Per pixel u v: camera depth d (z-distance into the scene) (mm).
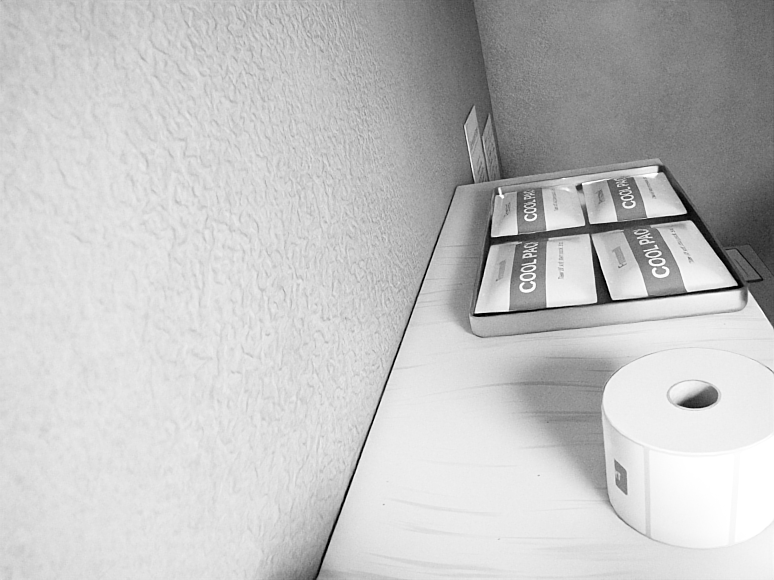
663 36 1675
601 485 369
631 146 1821
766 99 1687
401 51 739
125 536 213
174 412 251
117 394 220
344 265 467
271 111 372
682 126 1768
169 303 256
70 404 197
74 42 214
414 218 703
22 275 184
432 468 417
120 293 228
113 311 223
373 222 550
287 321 363
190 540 249
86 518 196
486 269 648
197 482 260
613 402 337
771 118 1705
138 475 224
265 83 368
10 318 177
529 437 424
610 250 621
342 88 508
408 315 630
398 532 371
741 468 286
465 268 704
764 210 1818
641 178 773
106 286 221
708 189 1828
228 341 298
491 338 554
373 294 527
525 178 965
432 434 450
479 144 1368
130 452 222
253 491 303
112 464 212
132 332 232
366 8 608
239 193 324
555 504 364
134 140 244
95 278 215
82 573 190
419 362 544
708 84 1704
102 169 224
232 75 329
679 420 311
